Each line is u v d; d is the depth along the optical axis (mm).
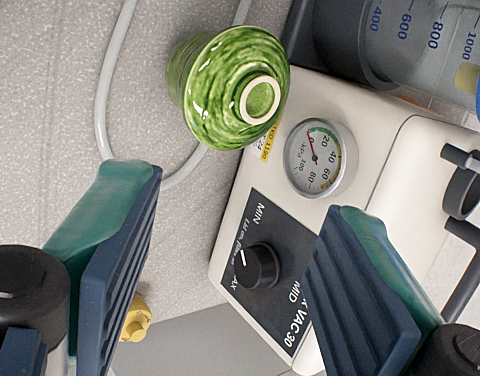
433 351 54
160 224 386
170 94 295
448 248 599
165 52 305
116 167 82
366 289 69
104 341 58
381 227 88
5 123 258
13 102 255
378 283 67
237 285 396
